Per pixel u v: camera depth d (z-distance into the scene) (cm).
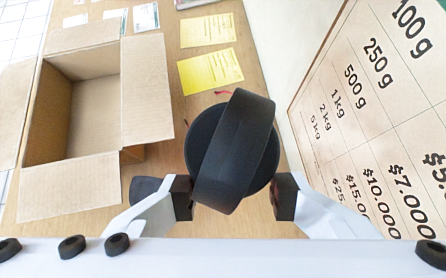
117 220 6.9
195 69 48.3
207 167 5.9
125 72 37.3
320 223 7.3
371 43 14.2
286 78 32.8
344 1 16.2
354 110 17.0
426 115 11.2
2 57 188.1
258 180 9.0
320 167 24.7
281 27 31.5
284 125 37.6
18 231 38.2
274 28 34.6
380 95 14.1
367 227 6.0
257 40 47.1
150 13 56.9
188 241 5.1
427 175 11.7
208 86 46.2
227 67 47.7
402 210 13.8
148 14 56.8
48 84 41.8
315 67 22.1
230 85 45.9
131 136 32.5
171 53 51.0
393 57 12.7
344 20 16.5
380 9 13.0
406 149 12.8
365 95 15.5
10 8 214.3
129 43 40.0
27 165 33.9
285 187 8.3
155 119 33.6
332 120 20.5
